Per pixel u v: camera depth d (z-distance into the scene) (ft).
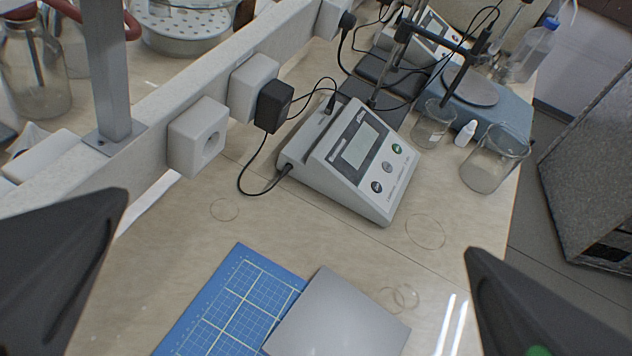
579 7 7.494
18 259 0.200
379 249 2.271
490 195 2.761
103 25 1.224
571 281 6.083
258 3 3.550
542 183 7.315
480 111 2.955
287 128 2.688
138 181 1.797
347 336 1.890
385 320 1.990
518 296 0.267
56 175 1.435
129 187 1.754
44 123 2.252
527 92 3.733
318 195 2.403
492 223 2.604
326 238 2.232
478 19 3.927
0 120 2.196
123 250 1.918
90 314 1.715
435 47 3.489
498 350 0.271
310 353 1.799
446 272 2.284
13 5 0.593
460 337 2.059
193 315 1.801
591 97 8.290
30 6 1.902
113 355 1.643
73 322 0.240
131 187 1.768
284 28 2.451
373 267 2.190
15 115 2.239
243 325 1.827
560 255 6.356
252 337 1.804
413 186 2.638
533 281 0.293
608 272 6.379
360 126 2.547
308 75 3.098
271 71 2.183
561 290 5.931
